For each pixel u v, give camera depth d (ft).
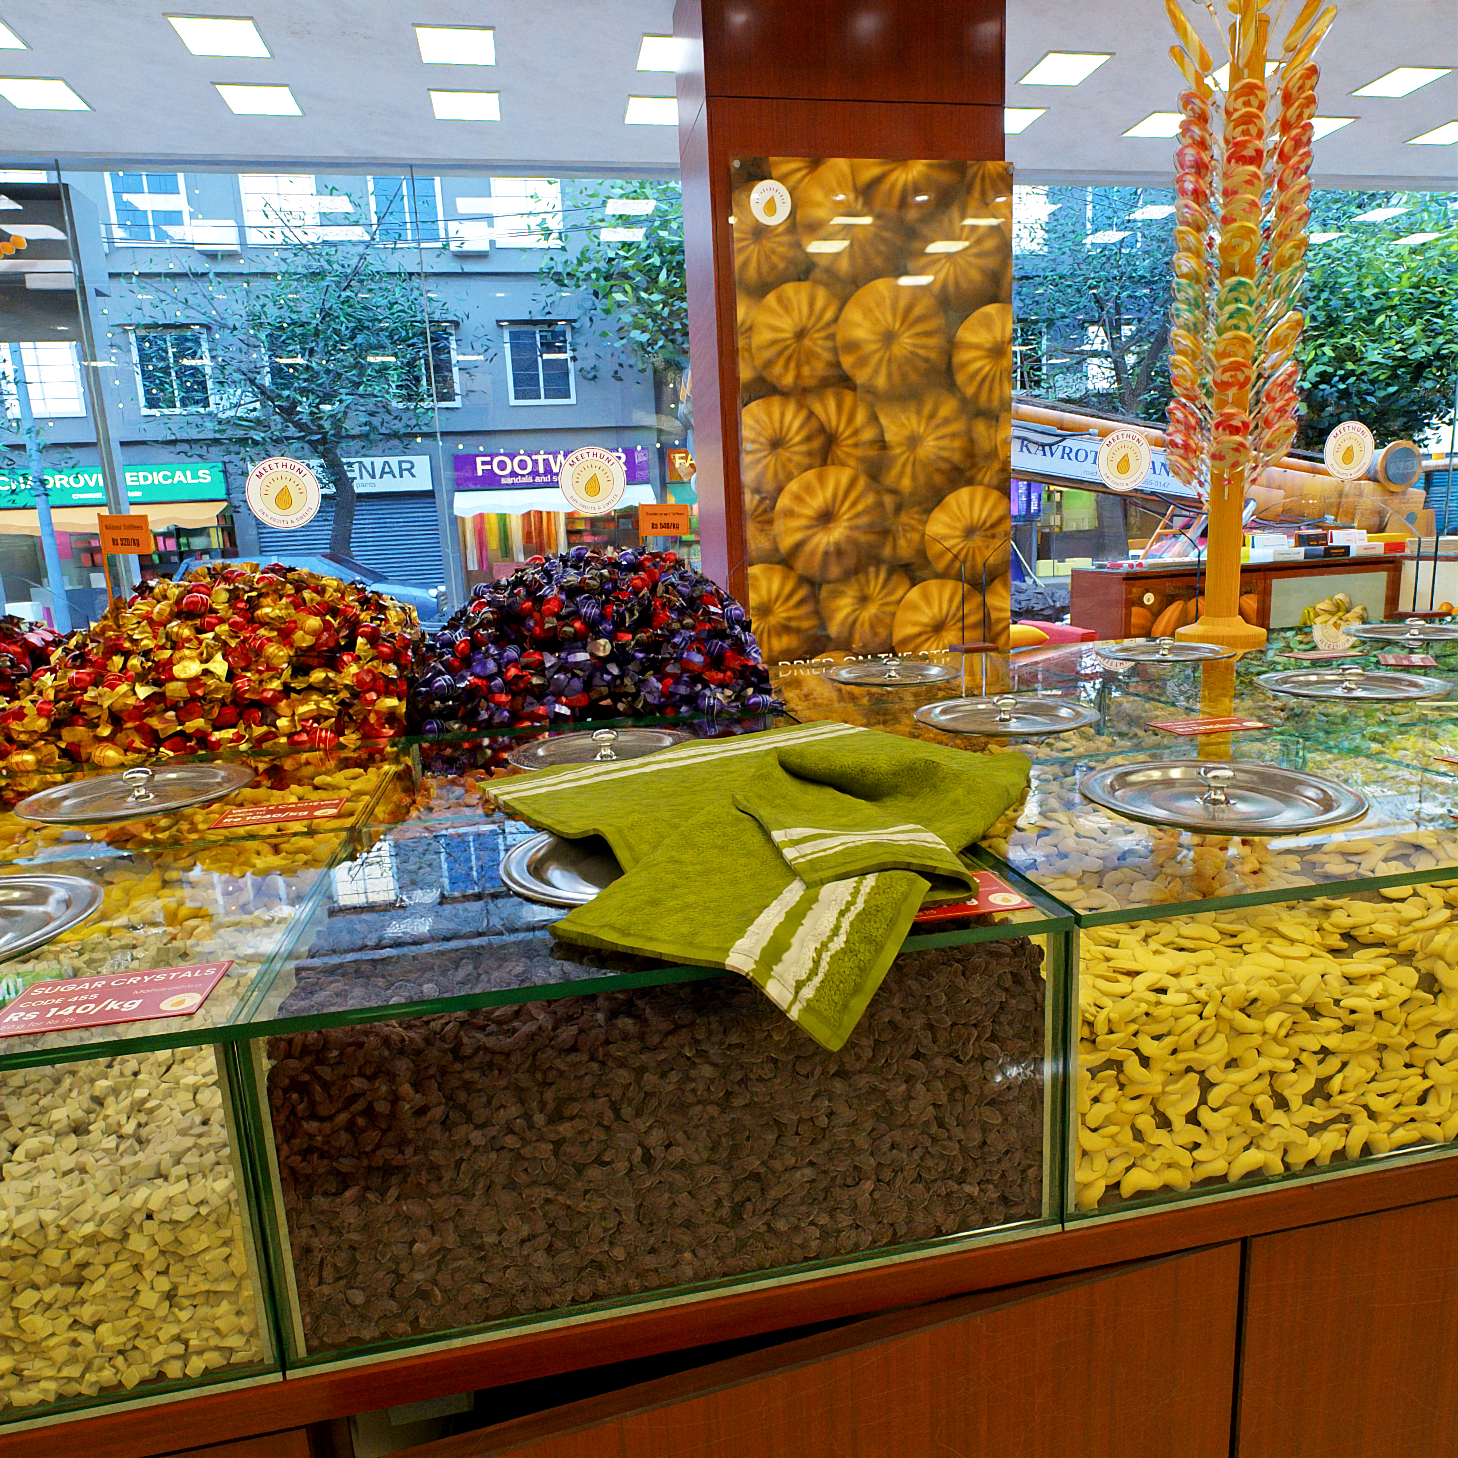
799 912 1.609
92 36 9.397
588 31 9.761
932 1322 1.751
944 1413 1.783
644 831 2.047
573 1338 1.659
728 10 8.247
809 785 2.357
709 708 3.622
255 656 3.555
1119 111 12.369
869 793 2.316
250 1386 1.578
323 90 10.739
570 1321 1.669
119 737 3.403
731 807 2.074
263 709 3.424
